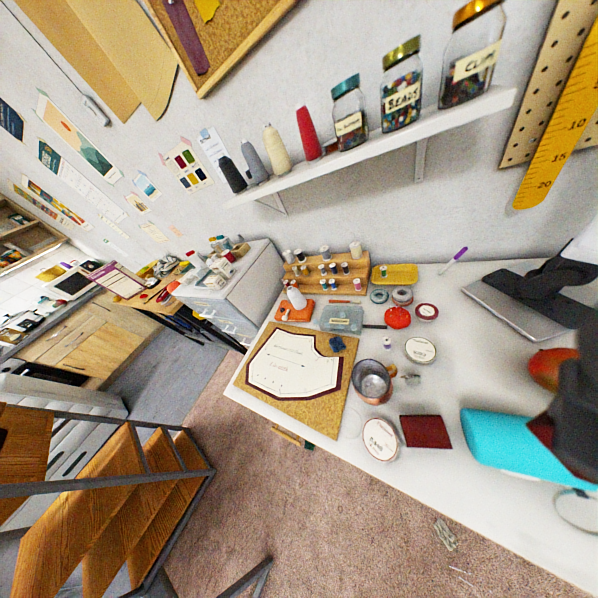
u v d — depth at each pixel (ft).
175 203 2.908
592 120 1.001
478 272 1.778
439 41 1.015
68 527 2.431
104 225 4.528
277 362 1.898
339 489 2.749
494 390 1.166
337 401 1.436
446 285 1.813
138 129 2.101
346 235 2.248
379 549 2.262
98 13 1.413
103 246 5.827
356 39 1.105
